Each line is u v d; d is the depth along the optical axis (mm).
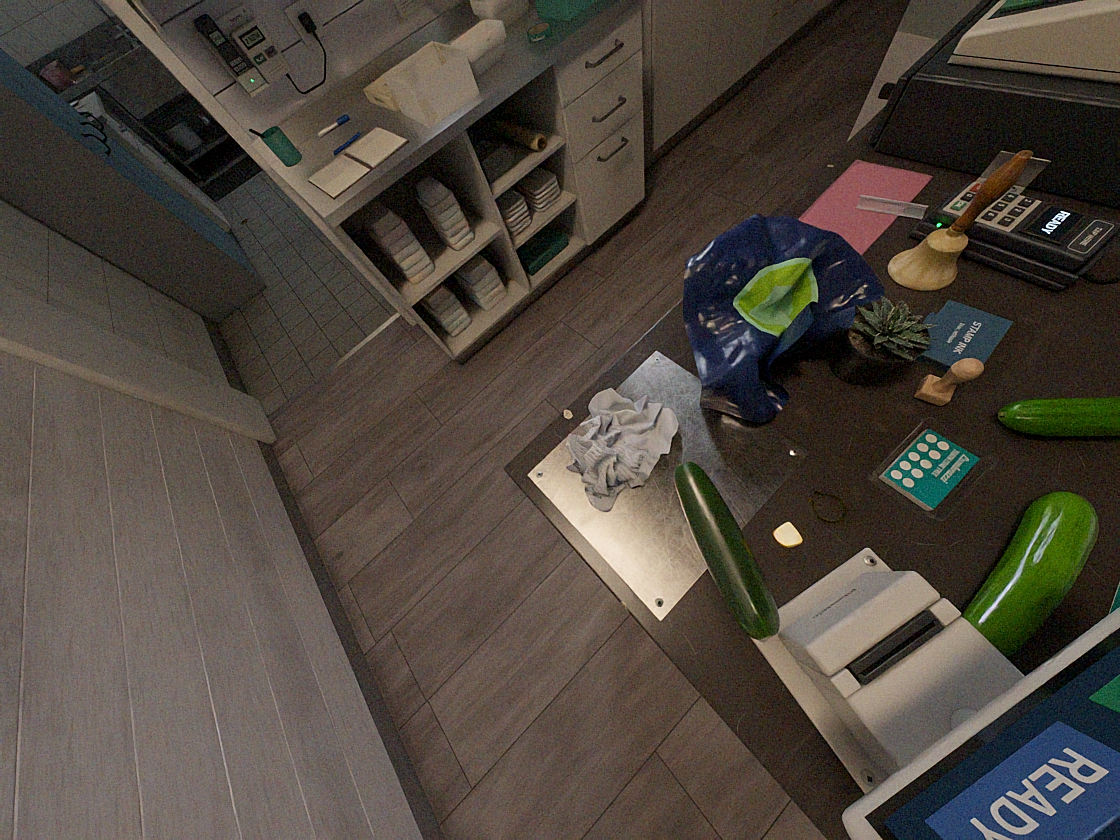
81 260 1855
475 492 1535
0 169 1668
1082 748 158
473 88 1116
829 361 485
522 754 1116
